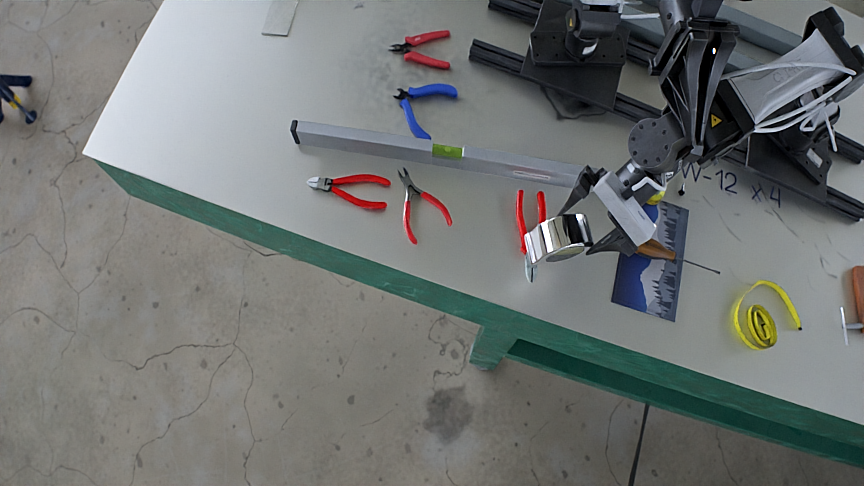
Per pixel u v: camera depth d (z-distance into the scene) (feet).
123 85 3.637
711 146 2.216
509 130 3.537
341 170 3.436
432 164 3.444
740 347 3.110
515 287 3.218
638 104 3.503
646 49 3.650
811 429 3.468
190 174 3.421
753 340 3.123
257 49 3.722
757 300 3.201
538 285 3.223
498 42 3.753
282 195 3.380
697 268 3.263
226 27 3.786
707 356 3.094
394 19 3.805
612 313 3.174
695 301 3.198
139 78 3.654
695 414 4.691
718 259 3.283
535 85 3.648
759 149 3.399
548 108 3.594
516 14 3.792
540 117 3.571
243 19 3.807
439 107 3.583
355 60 3.693
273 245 3.818
